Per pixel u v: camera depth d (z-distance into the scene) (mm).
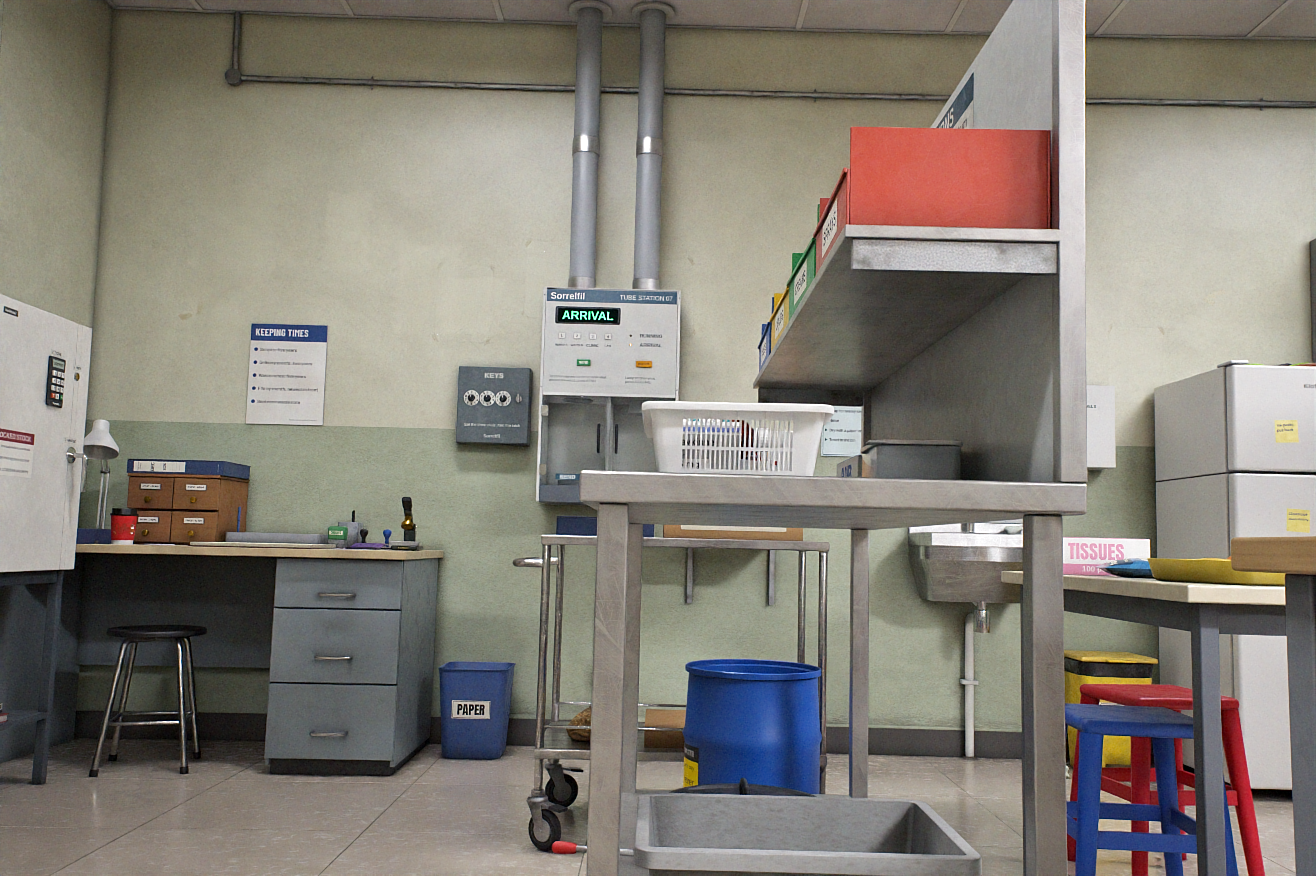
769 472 1327
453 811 3247
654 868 1269
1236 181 4542
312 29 4577
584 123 4358
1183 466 4162
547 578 2931
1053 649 1236
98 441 4047
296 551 3723
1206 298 4496
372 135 4537
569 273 4341
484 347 4459
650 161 4345
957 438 1724
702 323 4474
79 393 3595
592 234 4334
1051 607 1240
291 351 4447
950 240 1262
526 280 4486
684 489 1230
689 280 4490
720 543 2938
